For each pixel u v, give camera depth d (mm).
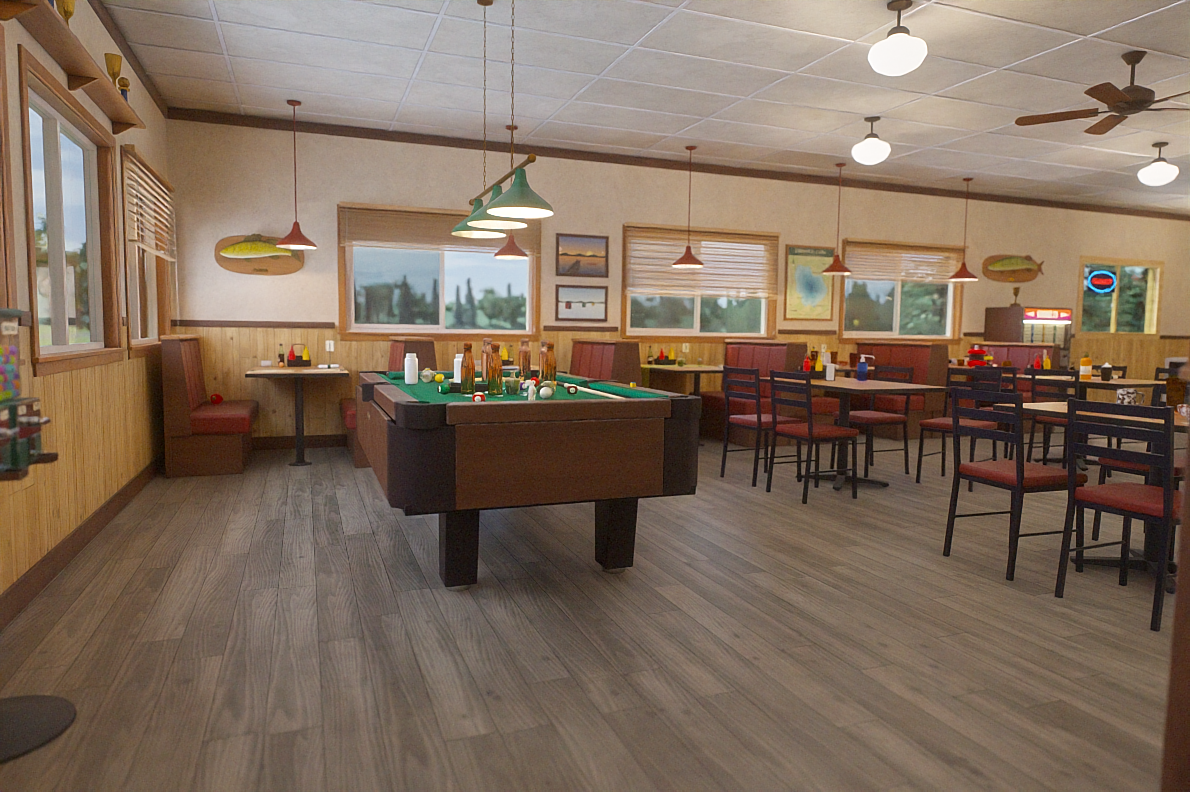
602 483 3041
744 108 6060
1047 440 7053
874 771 1900
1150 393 10994
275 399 6716
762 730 2089
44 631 2694
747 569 3507
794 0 4082
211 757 1922
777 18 4318
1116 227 10458
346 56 5016
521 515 4469
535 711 2176
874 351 8682
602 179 7669
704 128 6671
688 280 8041
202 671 2399
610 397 3659
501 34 4606
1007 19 4275
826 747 2007
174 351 5355
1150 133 6639
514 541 3919
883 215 8990
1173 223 10882
